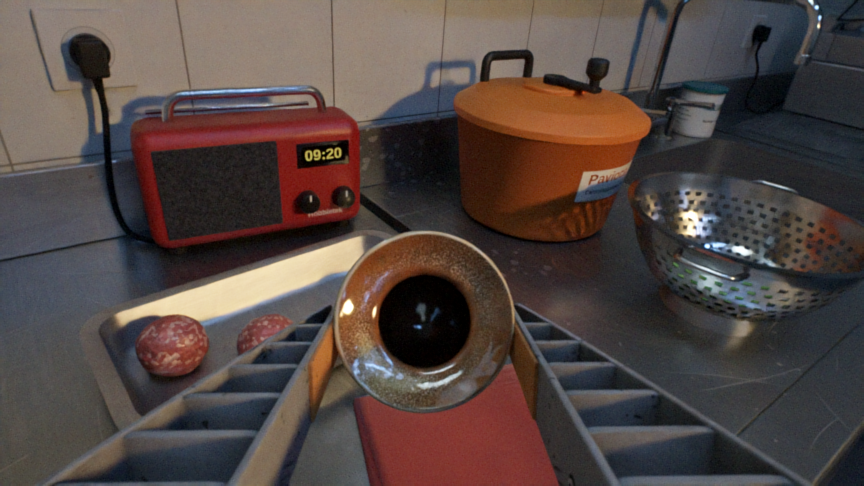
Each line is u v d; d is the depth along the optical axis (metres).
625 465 0.102
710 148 1.261
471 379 0.164
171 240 0.596
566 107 0.646
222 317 0.522
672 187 0.659
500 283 0.170
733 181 0.655
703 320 0.567
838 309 0.623
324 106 0.649
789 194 0.624
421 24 0.810
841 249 0.564
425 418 0.420
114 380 0.390
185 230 0.598
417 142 0.867
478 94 0.692
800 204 0.616
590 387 0.134
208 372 0.457
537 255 0.686
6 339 0.477
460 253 0.174
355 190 0.686
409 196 0.825
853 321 0.602
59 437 0.389
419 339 0.216
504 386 0.451
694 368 0.510
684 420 0.110
